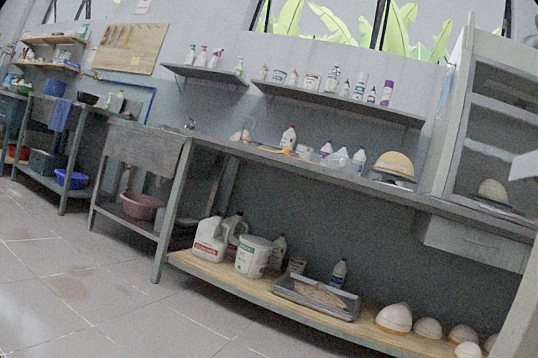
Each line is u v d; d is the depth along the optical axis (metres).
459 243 1.156
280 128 2.161
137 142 1.886
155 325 1.238
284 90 1.978
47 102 2.299
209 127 2.345
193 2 2.484
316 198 2.055
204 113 2.367
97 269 1.539
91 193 2.406
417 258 1.823
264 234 2.159
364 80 1.804
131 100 2.615
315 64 2.101
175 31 2.522
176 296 1.573
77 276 1.378
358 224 1.957
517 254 1.063
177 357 1.072
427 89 1.848
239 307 1.678
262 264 1.686
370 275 1.913
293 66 2.153
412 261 1.832
